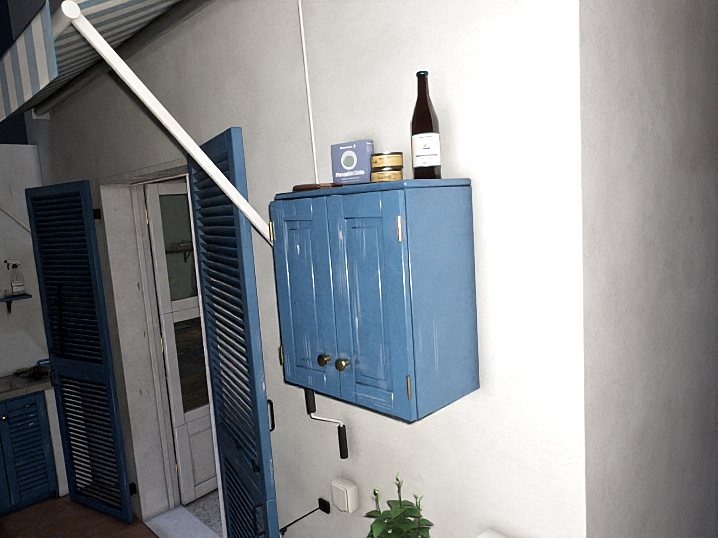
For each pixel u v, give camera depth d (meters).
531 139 1.132
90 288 3.164
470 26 1.200
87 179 3.211
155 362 3.333
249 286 1.599
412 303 1.123
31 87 1.322
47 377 3.726
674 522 1.639
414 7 1.304
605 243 1.169
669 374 1.535
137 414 3.282
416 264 1.125
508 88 1.154
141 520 3.357
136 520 3.366
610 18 1.132
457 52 1.234
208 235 1.958
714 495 1.990
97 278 3.114
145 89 1.296
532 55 1.105
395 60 1.370
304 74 1.635
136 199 3.206
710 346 1.848
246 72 1.857
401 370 1.143
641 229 1.321
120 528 3.290
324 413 1.801
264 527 1.741
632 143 1.253
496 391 1.285
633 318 1.311
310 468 1.907
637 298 1.324
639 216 1.307
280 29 1.689
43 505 3.624
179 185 3.381
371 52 1.425
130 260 3.210
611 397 1.234
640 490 1.405
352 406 1.688
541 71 1.096
